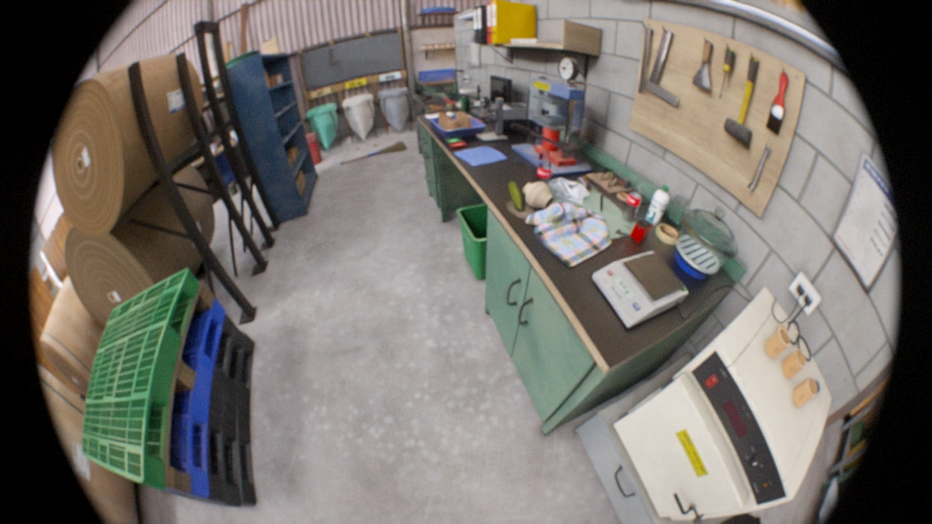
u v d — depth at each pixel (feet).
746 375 1.148
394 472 3.363
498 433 3.789
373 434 3.773
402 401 4.181
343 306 5.557
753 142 1.489
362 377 4.464
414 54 12.123
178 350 2.409
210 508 2.173
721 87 1.551
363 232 7.311
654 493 1.838
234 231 8.087
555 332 2.583
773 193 1.484
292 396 4.120
